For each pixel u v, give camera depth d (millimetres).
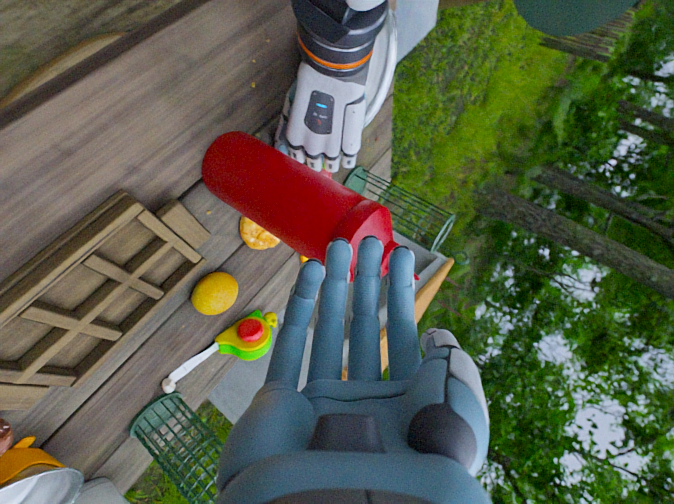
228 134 300
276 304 586
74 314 258
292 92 286
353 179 562
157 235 278
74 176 221
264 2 268
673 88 36774
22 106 189
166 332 382
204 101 270
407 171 2930
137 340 350
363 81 260
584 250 6147
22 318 235
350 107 277
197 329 429
